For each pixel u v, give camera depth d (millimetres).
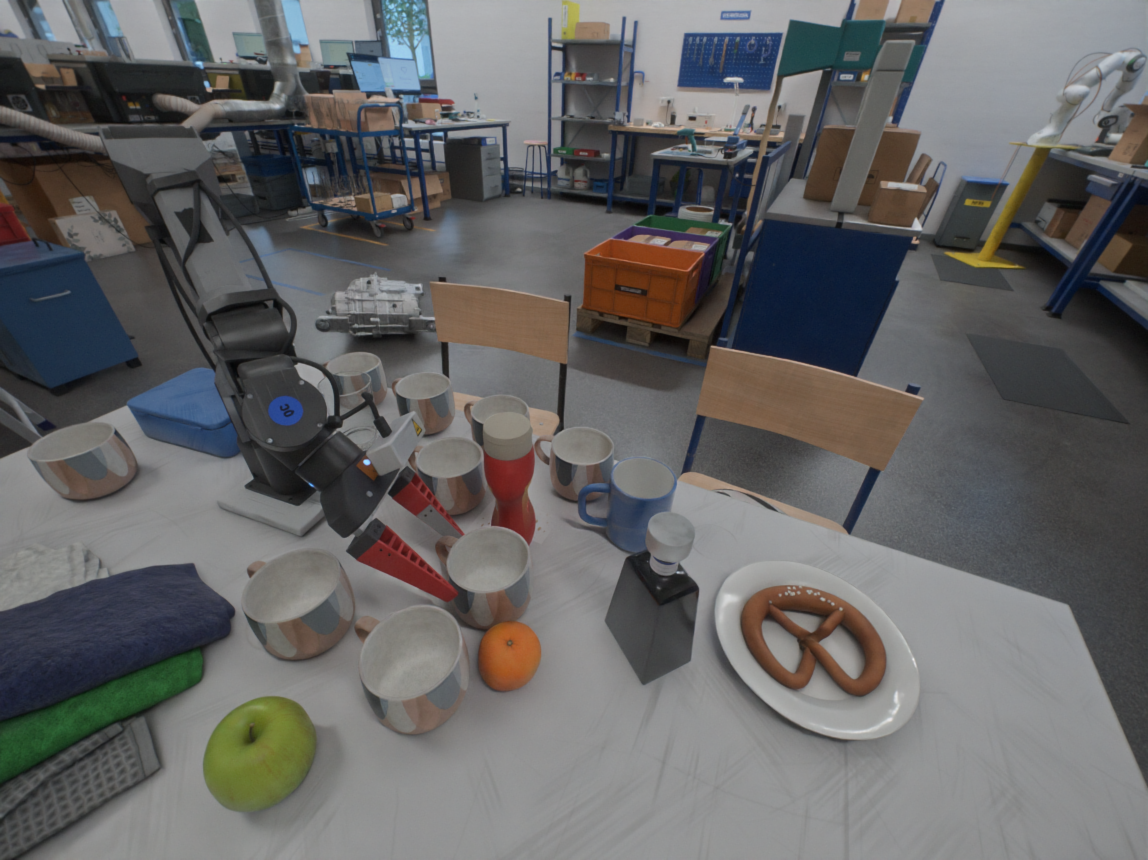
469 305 1295
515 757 423
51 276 2046
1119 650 1333
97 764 392
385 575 573
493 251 4273
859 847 381
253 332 416
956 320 3280
